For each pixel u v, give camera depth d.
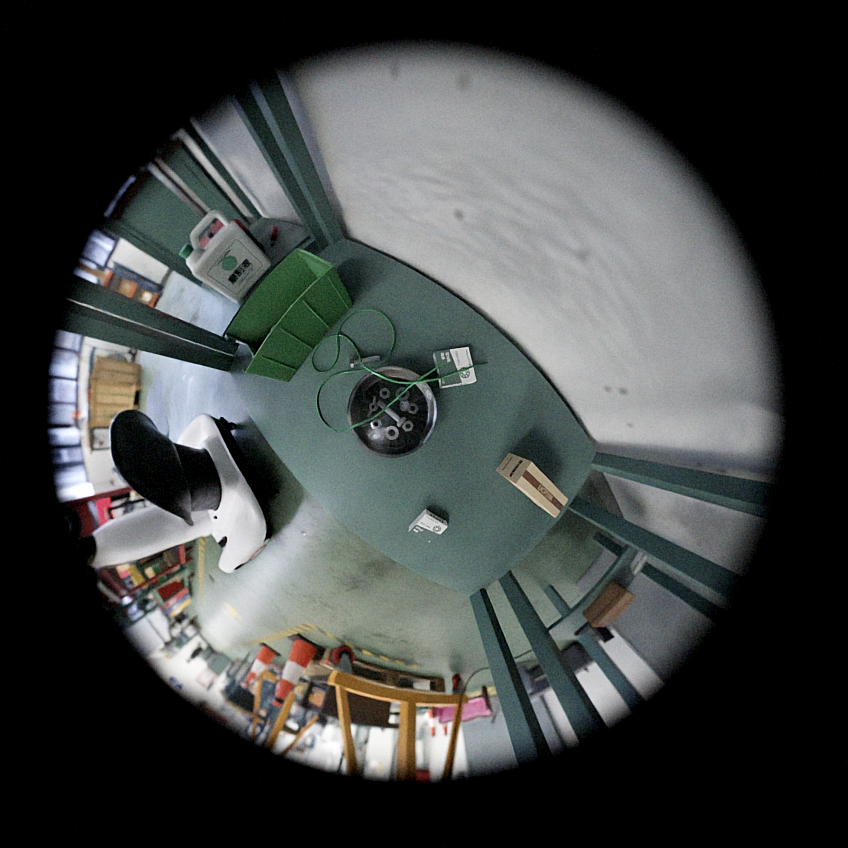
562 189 0.052
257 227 0.352
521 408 0.317
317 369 0.320
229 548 0.237
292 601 0.447
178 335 0.166
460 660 0.420
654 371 0.103
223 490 0.279
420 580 0.462
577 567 0.454
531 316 0.258
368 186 0.164
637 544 0.131
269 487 0.475
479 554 0.305
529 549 0.315
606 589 0.148
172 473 0.126
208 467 0.255
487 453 0.314
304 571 0.460
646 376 0.120
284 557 0.462
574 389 0.298
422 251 0.293
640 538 0.133
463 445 0.315
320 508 0.474
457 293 0.357
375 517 0.309
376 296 0.326
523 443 0.314
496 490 0.311
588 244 0.084
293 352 0.274
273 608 0.438
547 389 0.318
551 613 0.437
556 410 0.317
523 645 0.419
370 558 0.467
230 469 0.321
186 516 0.122
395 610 0.453
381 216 0.239
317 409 0.314
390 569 0.465
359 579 0.462
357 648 0.428
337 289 0.249
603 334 0.156
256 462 0.479
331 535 0.470
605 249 0.072
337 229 0.298
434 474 0.313
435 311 0.324
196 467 0.211
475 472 0.313
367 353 0.321
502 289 0.256
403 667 0.415
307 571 0.461
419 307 0.325
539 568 0.459
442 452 0.314
